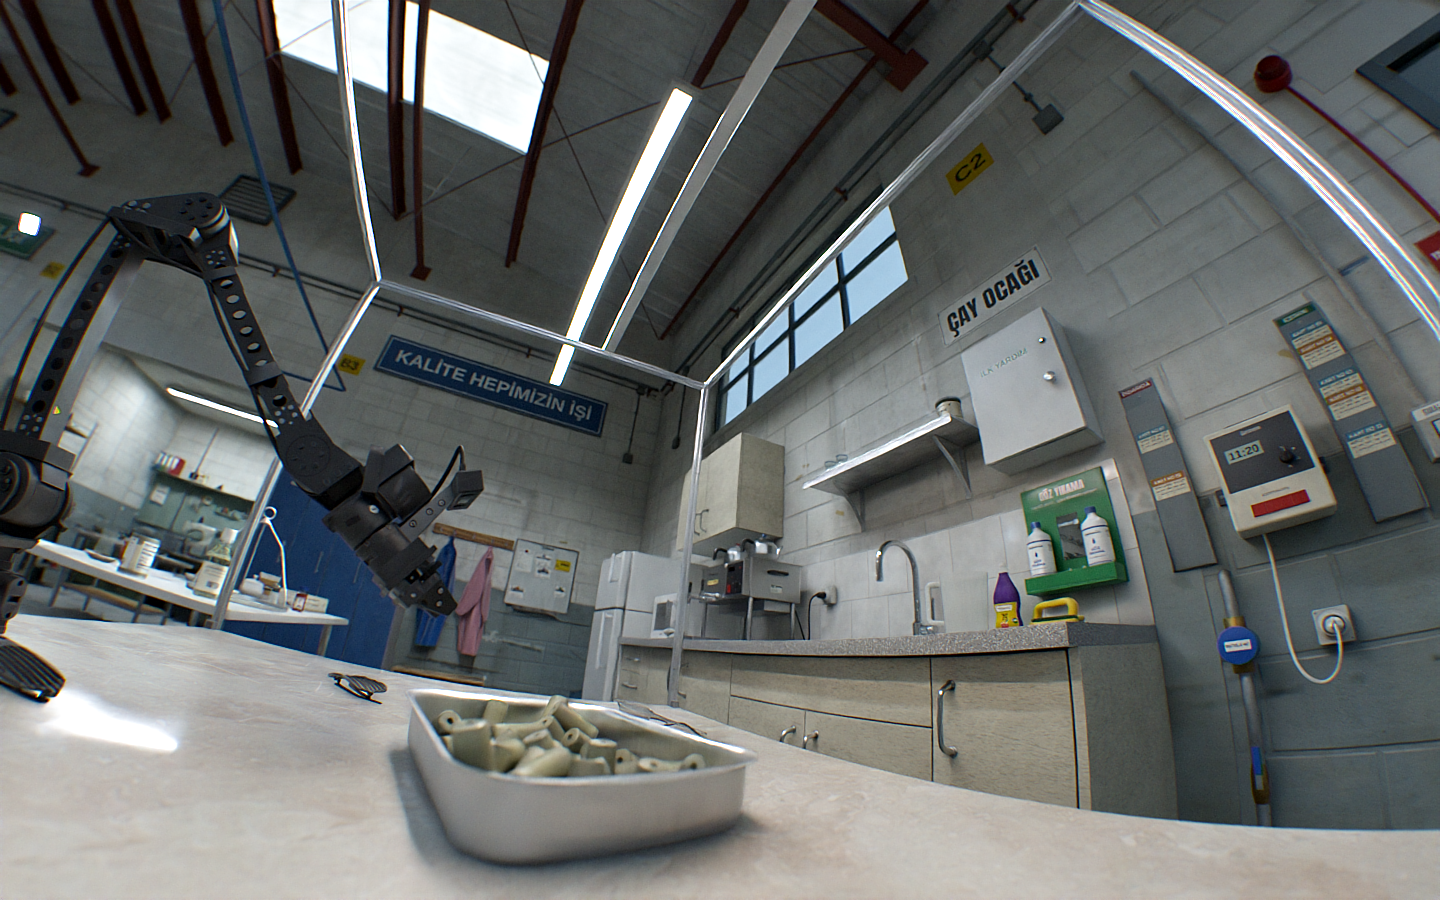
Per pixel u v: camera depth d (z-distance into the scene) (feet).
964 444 4.891
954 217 5.967
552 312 16.423
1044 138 4.688
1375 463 1.590
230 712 0.994
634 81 10.052
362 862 0.542
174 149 10.286
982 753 2.131
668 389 17.264
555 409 15.012
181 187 10.223
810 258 10.431
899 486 5.730
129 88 8.667
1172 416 2.986
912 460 5.371
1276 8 2.093
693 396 14.312
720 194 12.817
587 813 0.785
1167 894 0.478
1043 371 3.780
